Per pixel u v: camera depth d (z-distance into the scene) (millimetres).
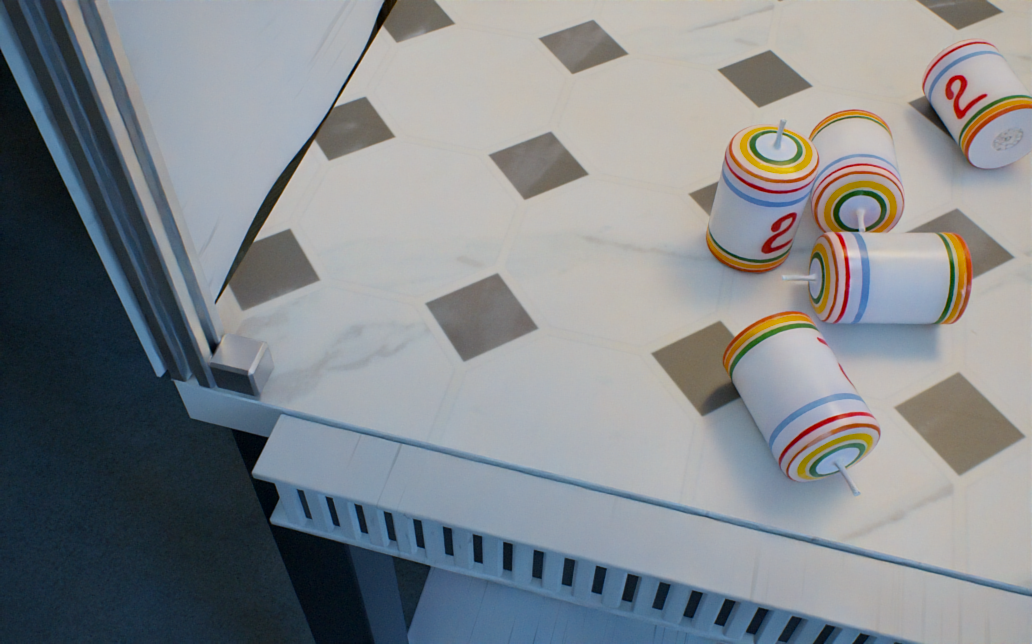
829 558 376
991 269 463
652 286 454
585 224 478
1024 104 474
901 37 573
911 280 413
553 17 581
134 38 343
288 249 466
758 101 536
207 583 1273
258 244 468
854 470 396
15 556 1293
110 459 1384
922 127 525
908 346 435
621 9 587
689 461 398
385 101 533
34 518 1327
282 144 490
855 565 374
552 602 1017
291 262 461
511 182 495
